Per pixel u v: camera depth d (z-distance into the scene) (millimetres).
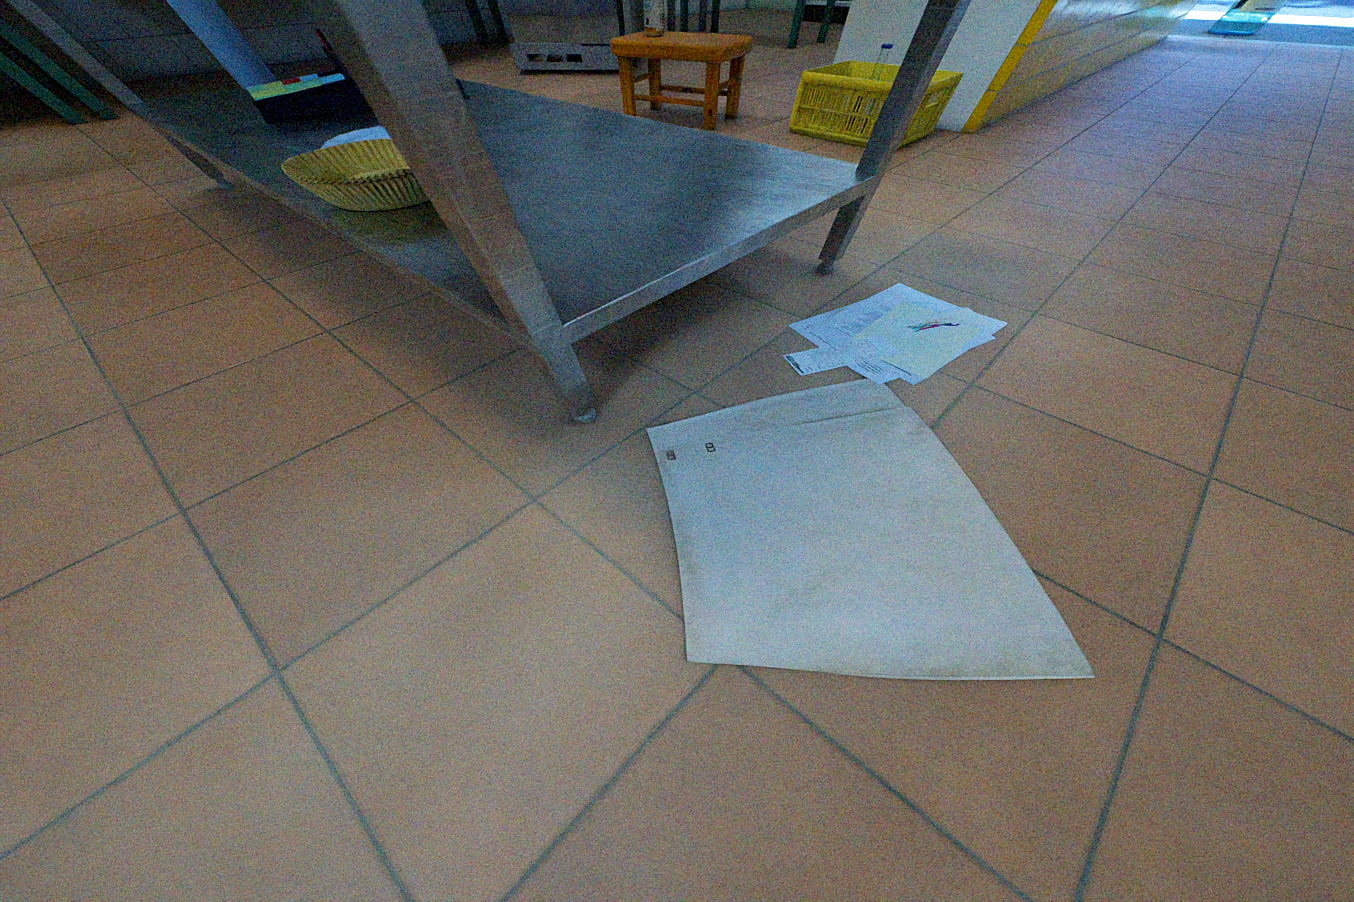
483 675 333
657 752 301
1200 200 920
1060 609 363
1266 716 312
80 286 719
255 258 779
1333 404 519
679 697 323
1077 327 624
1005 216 874
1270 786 287
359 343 611
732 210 481
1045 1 971
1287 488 440
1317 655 338
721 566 383
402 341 613
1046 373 559
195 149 684
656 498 438
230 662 340
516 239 250
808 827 275
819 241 807
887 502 424
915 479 443
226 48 755
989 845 269
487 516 425
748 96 1559
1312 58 1962
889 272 731
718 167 572
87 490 449
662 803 283
